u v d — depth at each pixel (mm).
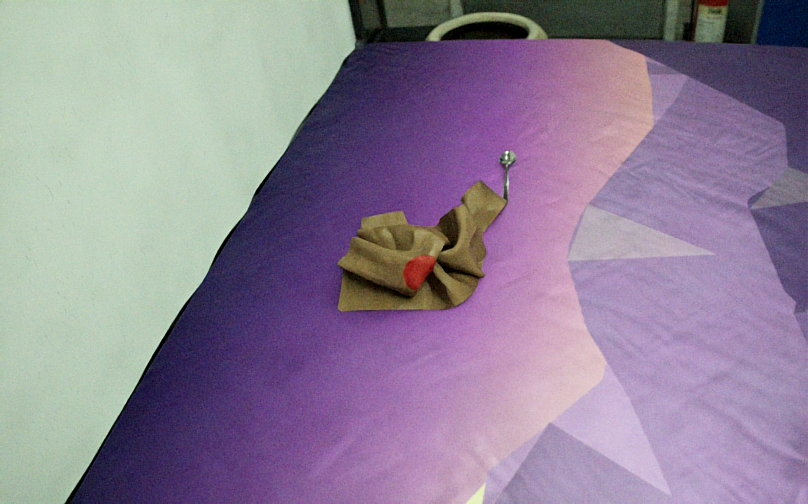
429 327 766
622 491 566
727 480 553
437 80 1271
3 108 532
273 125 1089
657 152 976
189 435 688
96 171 672
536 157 1010
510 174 984
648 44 1283
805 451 556
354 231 930
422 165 1038
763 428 586
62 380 631
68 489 639
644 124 1043
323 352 759
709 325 699
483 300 787
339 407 693
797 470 543
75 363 650
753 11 2283
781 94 1065
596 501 563
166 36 772
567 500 569
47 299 606
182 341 805
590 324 731
